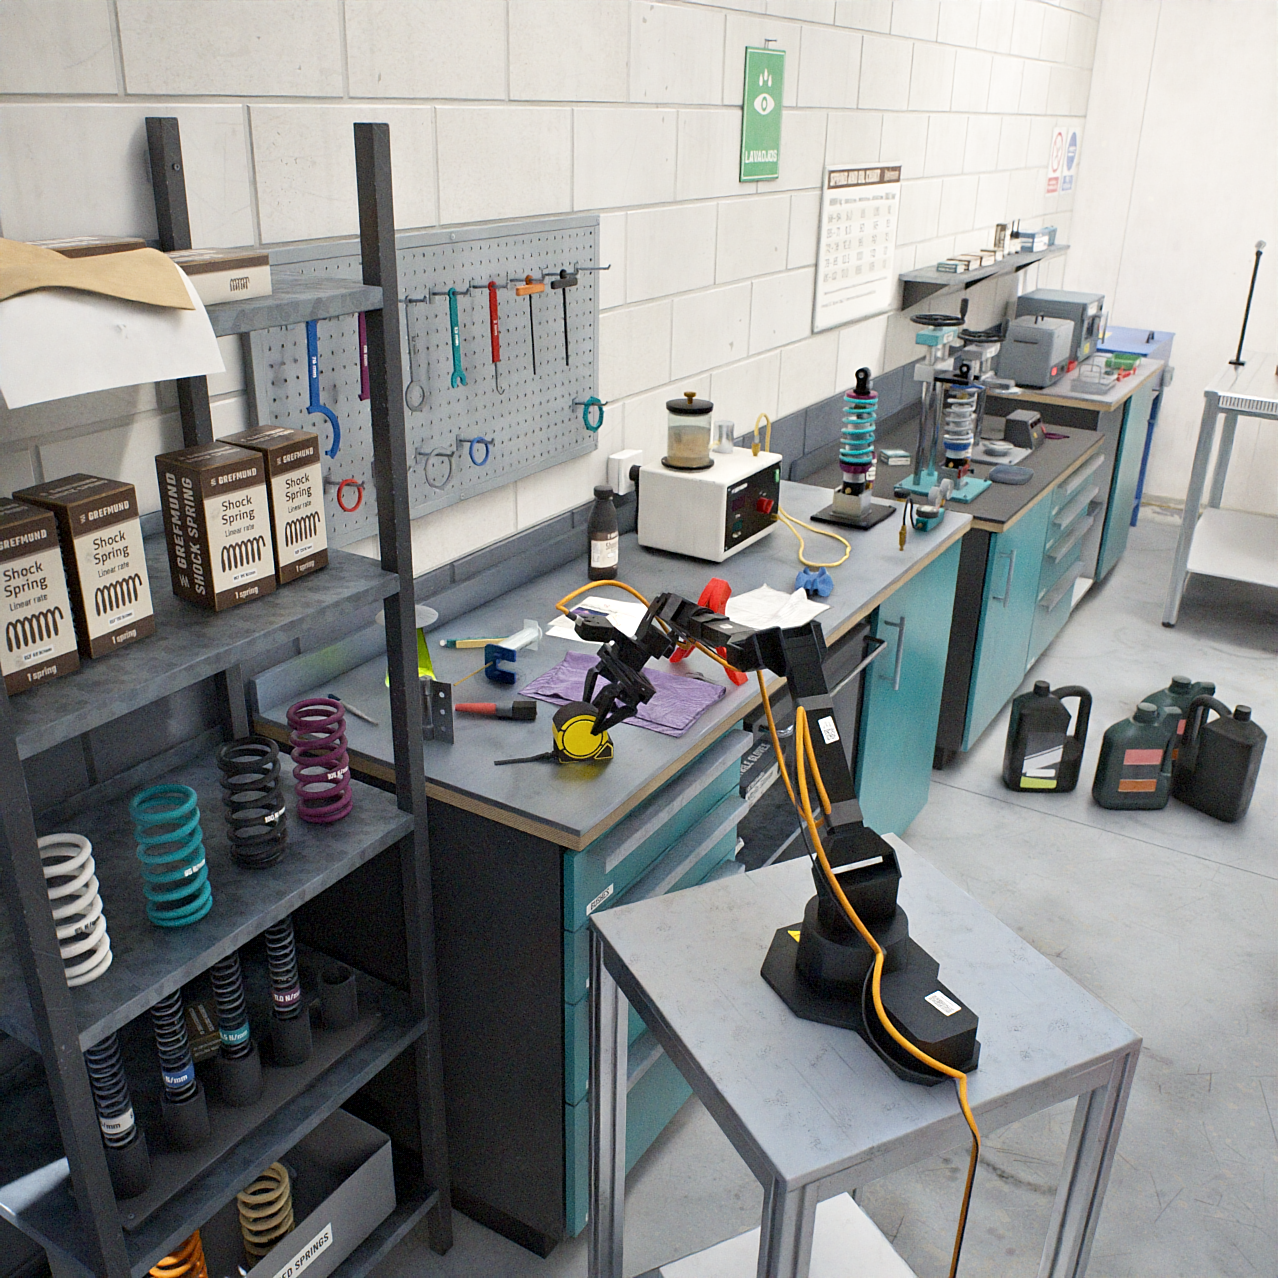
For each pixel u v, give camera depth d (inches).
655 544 106.49
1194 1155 91.87
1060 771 139.49
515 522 98.08
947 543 113.75
